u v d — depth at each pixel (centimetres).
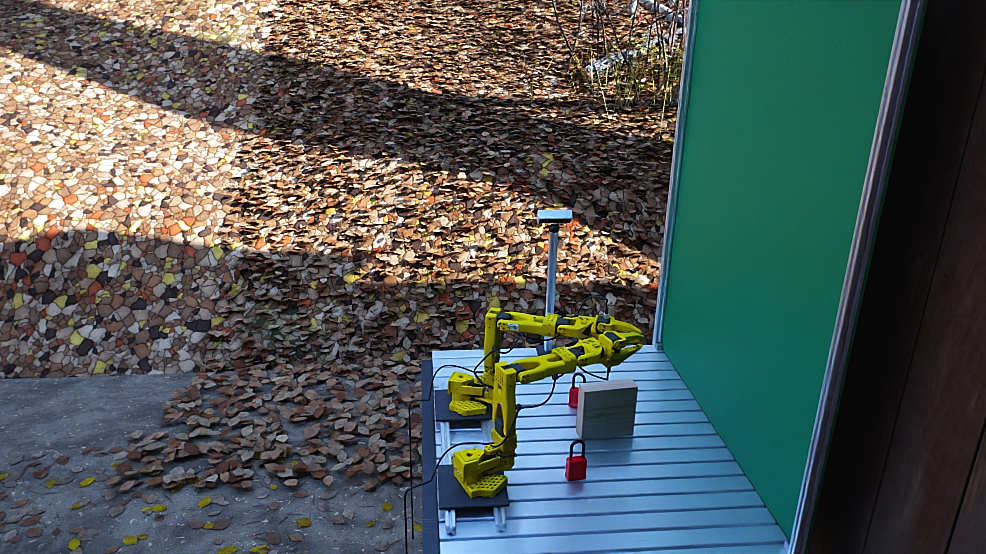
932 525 117.6
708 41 174.3
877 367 131.1
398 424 310.7
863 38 113.4
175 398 342.5
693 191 185.7
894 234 125.7
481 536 139.6
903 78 103.3
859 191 115.2
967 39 108.2
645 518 144.9
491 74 559.8
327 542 245.0
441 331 407.0
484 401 175.6
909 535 123.3
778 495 143.6
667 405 184.0
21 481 271.9
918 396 120.4
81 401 343.2
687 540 139.4
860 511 137.1
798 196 133.9
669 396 188.0
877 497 132.0
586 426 168.0
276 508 260.0
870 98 111.9
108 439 300.2
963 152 109.6
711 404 176.5
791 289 137.1
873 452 132.8
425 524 142.7
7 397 348.6
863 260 113.3
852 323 117.2
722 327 169.2
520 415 178.7
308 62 553.3
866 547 135.4
